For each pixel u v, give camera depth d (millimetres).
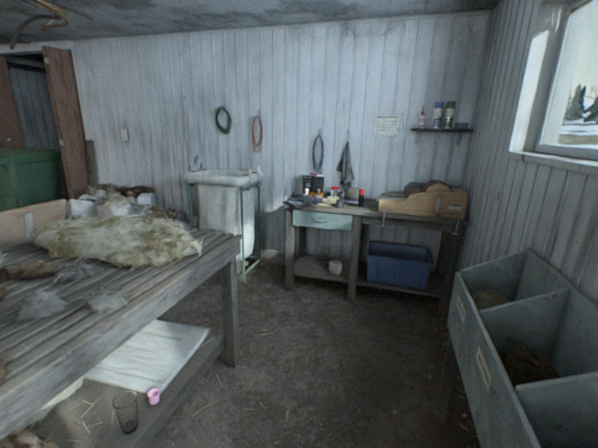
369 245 2770
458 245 2283
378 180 2815
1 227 1709
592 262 914
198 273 1363
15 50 3591
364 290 2842
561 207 1107
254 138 2993
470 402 1024
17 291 1090
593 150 1135
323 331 2246
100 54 3294
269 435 1473
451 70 2437
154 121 3319
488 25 2225
